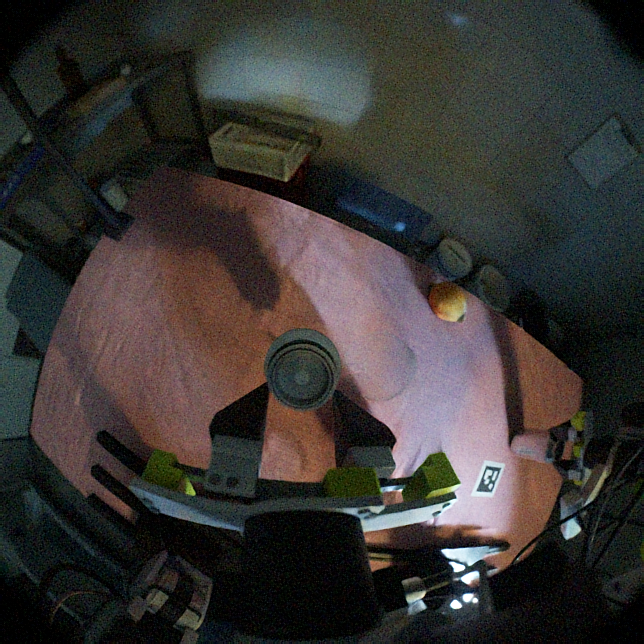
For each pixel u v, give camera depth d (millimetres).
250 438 98
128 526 194
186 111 845
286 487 86
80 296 277
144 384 277
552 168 526
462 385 362
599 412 925
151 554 179
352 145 915
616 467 87
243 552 57
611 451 135
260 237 361
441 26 267
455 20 225
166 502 64
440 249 1133
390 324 364
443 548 263
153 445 257
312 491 87
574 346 1180
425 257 1343
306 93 696
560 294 1090
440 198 1009
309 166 1130
